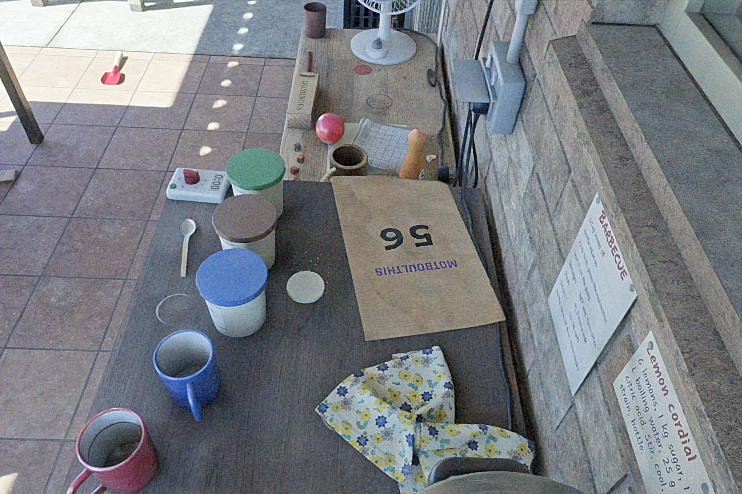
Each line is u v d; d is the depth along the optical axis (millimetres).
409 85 1707
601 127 619
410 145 1276
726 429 389
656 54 671
